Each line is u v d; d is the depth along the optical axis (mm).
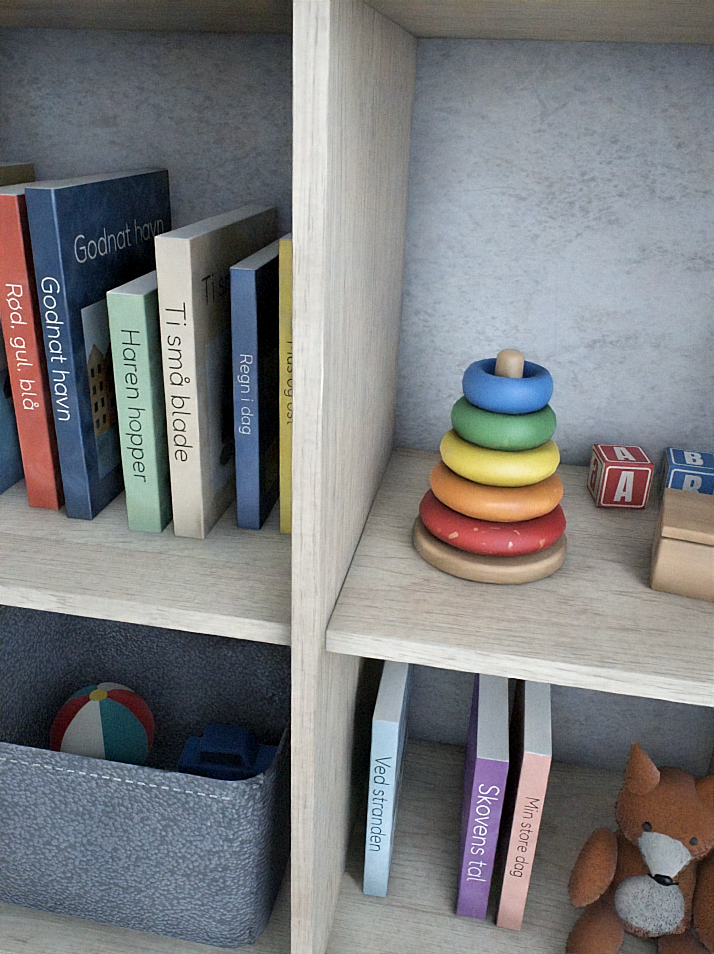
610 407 699
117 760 763
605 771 855
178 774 569
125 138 681
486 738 639
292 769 513
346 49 373
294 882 556
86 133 686
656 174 619
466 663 478
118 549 564
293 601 459
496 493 528
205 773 797
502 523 539
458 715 866
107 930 674
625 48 589
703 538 514
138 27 614
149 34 644
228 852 597
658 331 666
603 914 666
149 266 647
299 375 402
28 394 576
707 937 630
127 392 543
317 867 564
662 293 653
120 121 676
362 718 743
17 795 612
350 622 495
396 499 650
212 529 595
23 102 685
